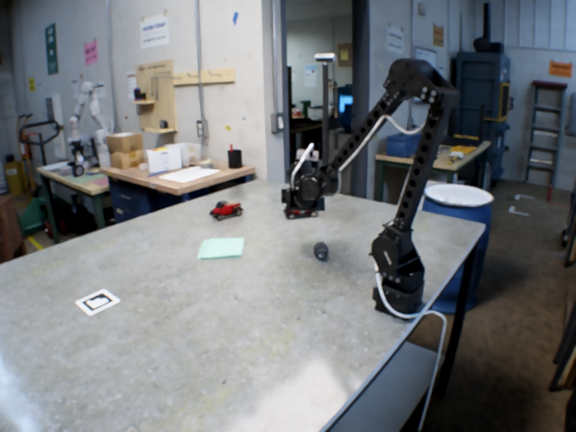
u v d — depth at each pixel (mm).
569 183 4901
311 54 7103
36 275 1069
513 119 5207
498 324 2194
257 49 1990
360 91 2976
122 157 2245
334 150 3552
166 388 665
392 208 1605
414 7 3437
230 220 1511
